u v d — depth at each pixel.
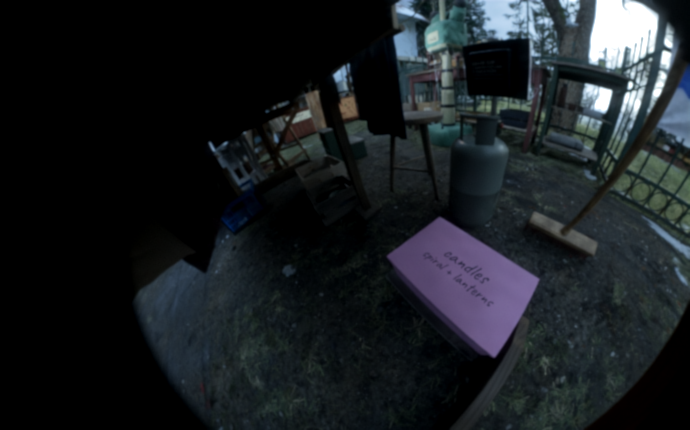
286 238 0.747
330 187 0.962
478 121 0.433
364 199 0.804
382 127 0.659
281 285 0.528
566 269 0.505
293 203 1.027
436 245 0.484
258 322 0.391
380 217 0.829
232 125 0.824
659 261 0.377
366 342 0.393
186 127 0.266
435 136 1.612
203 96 0.195
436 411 0.246
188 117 0.219
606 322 0.313
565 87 0.914
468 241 0.486
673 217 0.514
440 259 0.445
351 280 0.560
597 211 0.724
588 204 0.345
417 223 0.765
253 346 0.317
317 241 0.721
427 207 0.864
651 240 0.481
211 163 0.719
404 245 0.492
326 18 0.191
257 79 0.348
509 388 0.266
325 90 0.437
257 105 0.730
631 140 0.540
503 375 0.227
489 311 0.322
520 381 0.270
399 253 0.470
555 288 0.459
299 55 0.331
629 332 0.251
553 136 1.227
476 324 0.304
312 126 3.807
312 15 0.162
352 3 0.157
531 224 0.593
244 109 0.641
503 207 0.816
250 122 0.901
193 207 0.399
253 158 1.175
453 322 0.313
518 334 0.299
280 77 0.453
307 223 0.828
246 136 1.100
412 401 0.269
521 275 0.379
